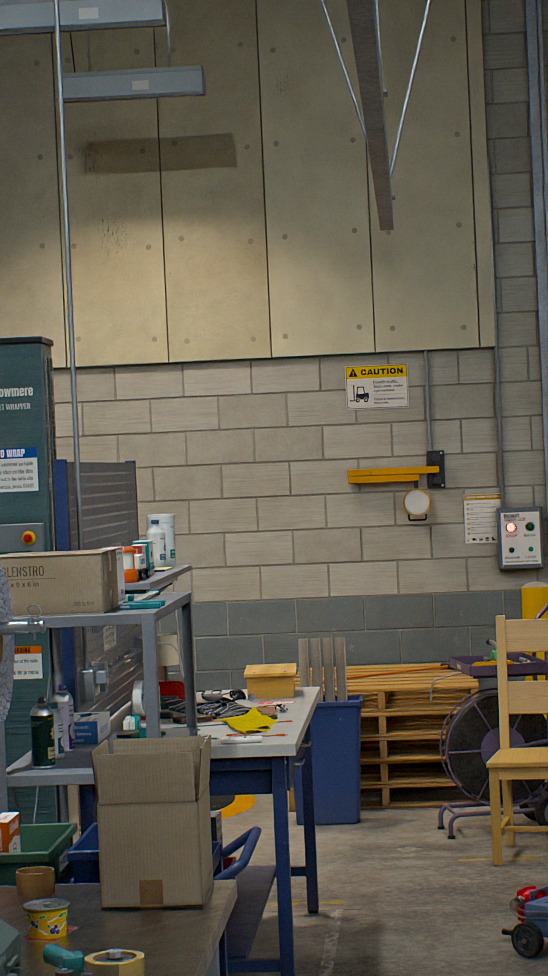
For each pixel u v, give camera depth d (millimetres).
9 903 4155
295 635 11704
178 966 3558
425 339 11594
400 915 7857
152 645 5381
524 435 11592
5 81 11762
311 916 7908
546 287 11560
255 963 6467
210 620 11739
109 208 11725
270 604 11712
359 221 11617
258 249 11662
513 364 11594
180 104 11689
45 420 9162
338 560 11680
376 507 11661
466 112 11565
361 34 3304
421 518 11641
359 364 11660
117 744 4264
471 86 11561
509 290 11592
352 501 11671
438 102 11576
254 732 6684
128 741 4262
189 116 11685
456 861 8873
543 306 11562
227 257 11676
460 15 11562
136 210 11713
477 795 9488
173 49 11687
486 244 11563
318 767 9914
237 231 11670
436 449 11631
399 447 11647
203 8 11673
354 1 3069
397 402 11642
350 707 9886
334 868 8836
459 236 11574
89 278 11737
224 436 11724
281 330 11657
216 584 11735
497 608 11613
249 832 4846
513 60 11578
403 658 11656
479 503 11611
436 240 11585
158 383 11749
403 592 11654
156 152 11701
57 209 11746
